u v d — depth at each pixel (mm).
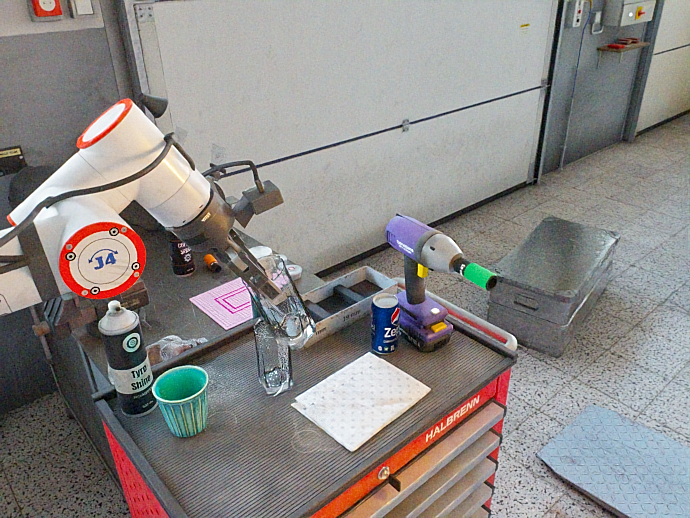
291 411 1055
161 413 1059
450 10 3318
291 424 1028
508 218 4102
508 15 3689
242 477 926
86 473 2168
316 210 3172
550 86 4278
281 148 2864
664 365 2648
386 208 3561
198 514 866
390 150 3399
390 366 1150
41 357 2480
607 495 1979
